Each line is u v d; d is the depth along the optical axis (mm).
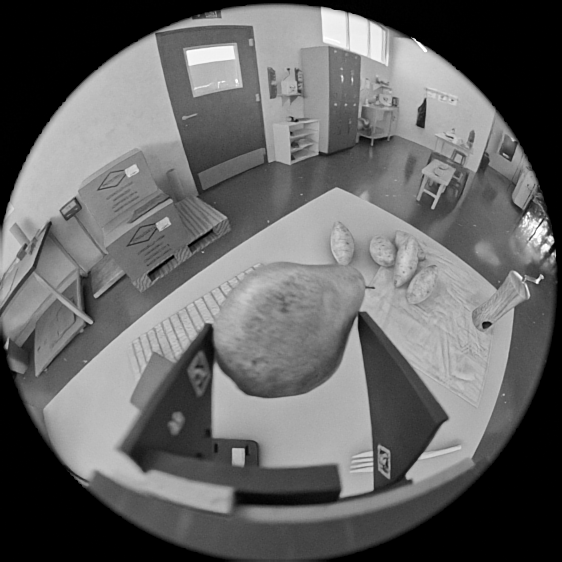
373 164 2708
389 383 63
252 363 82
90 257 1734
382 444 61
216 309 387
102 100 882
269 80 1816
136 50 706
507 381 770
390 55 2387
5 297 572
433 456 186
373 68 2517
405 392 51
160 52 873
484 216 1926
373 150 3161
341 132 2670
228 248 1735
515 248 1532
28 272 695
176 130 1652
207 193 2389
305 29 1356
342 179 2370
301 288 86
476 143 2563
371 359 83
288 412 275
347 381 295
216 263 463
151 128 1450
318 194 2156
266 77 1779
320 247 468
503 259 1442
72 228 1401
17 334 1111
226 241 1792
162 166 1823
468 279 379
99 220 1222
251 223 1914
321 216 537
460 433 197
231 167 2460
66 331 1225
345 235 418
